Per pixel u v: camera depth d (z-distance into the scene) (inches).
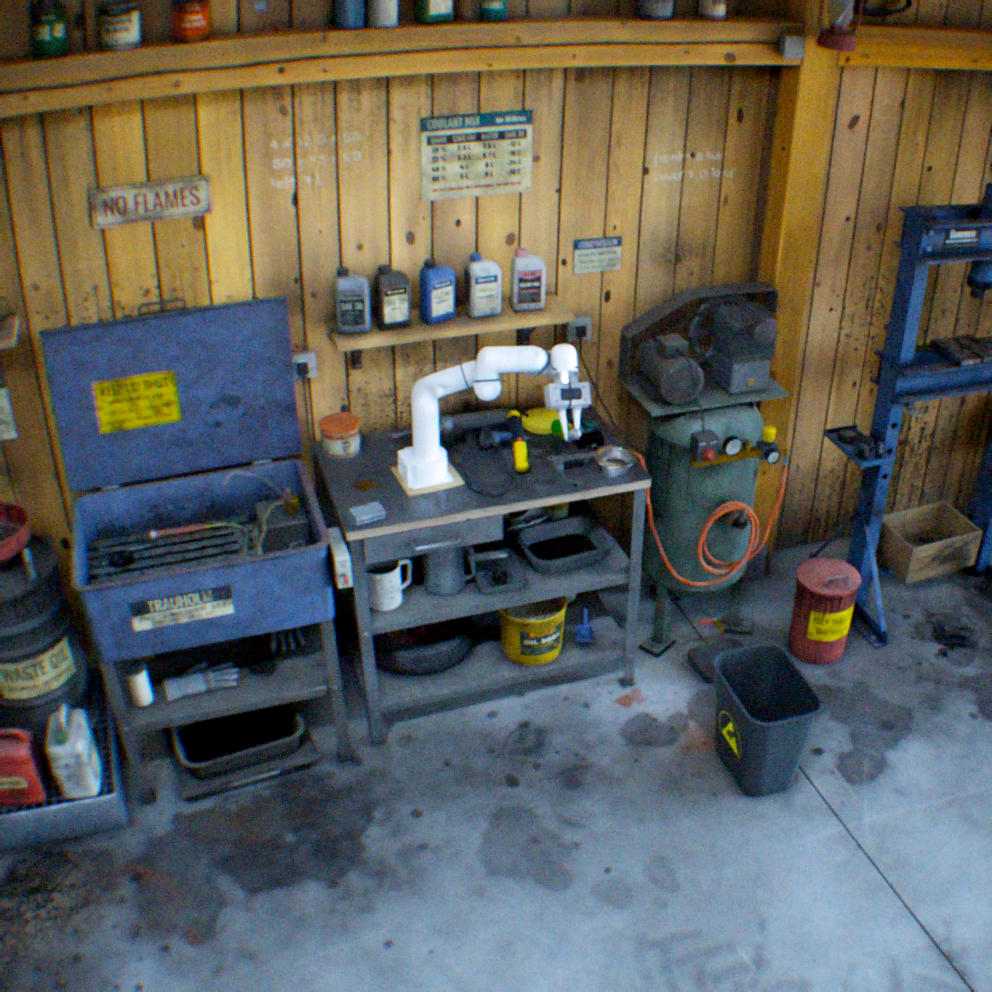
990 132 171.14
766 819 143.77
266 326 133.68
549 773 147.32
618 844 138.04
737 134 152.52
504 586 146.68
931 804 148.05
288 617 129.74
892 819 145.29
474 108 134.61
